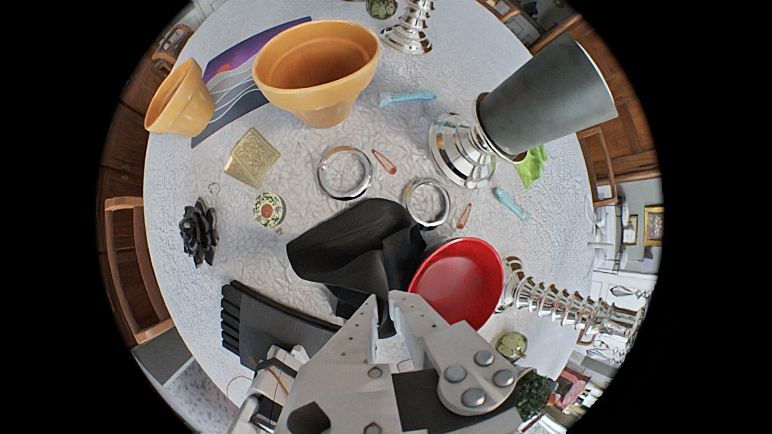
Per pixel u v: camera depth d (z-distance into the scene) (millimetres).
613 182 286
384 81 269
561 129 92
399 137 269
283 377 118
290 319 192
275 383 102
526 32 889
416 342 59
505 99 127
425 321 71
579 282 377
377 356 253
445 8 320
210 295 210
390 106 269
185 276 198
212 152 219
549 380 352
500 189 278
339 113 208
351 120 258
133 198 128
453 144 247
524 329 311
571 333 392
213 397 244
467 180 266
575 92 52
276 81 163
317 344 196
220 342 203
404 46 262
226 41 207
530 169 302
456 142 243
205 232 210
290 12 238
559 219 337
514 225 301
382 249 251
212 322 205
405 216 228
